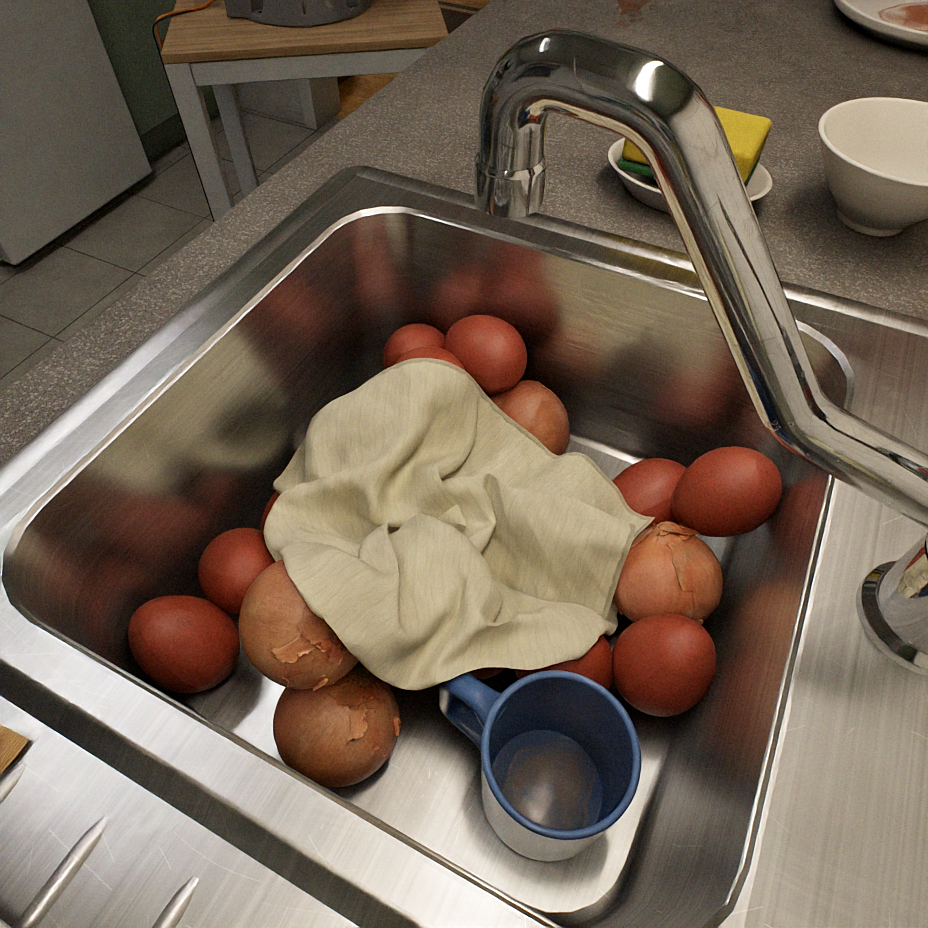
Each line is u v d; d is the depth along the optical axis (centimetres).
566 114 21.3
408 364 47.8
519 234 49.6
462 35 71.4
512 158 23.0
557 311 51.7
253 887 25.6
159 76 214.5
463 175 54.9
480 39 70.8
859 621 31.2
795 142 57.8
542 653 40.0
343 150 57.3
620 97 19.9
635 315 48.8
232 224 50.9
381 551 39.2
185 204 214.6
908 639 29.5
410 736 44.4
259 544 46.0
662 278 46.4
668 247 48.9
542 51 20.3
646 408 54.0
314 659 35.8
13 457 37.1
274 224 50.9
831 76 65.2
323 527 47.1
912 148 50.2
